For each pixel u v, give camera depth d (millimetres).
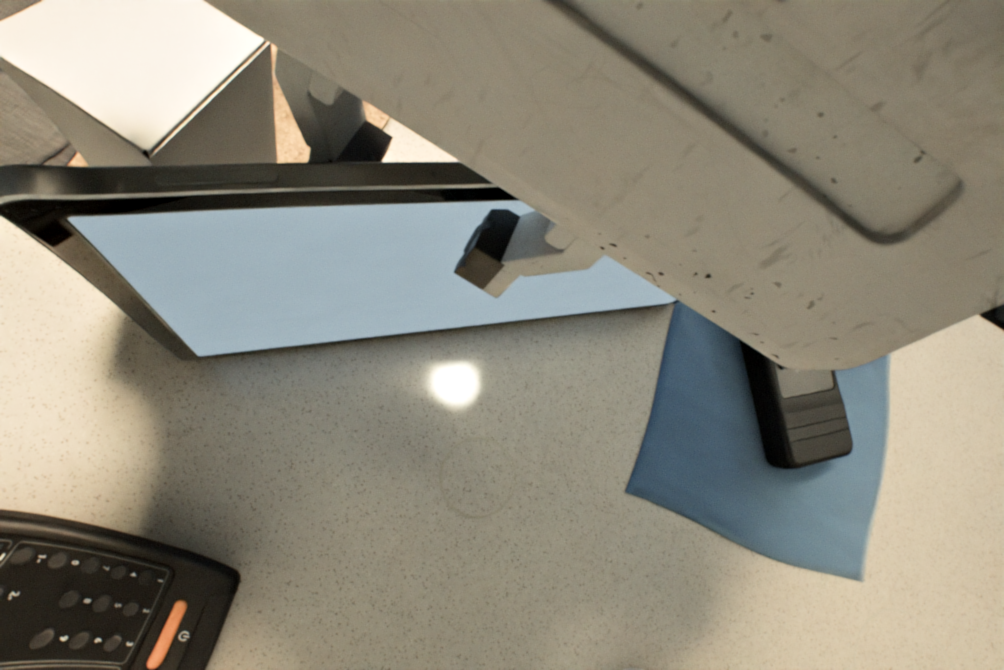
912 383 445
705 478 363
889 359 440
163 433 269
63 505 251
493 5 86
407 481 302
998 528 440
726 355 388
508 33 89
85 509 253
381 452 301
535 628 309
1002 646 414
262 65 185
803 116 87
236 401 283
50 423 255
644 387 362
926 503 424
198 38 170
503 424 326
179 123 165
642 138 96
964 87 75
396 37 95
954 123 79
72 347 263
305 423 291
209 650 241
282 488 282
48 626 225
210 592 243
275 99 315
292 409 291
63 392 259
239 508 274
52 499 250
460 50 93
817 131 88
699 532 355
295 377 294
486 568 307
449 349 324
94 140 176
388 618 286
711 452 368
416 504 302
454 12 89
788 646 360
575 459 337
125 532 256
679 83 89
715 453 369
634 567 336
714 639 344
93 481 256
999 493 449
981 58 73
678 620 338
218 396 280
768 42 80
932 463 434
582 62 89
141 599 234
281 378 292
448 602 297
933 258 97
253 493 277
